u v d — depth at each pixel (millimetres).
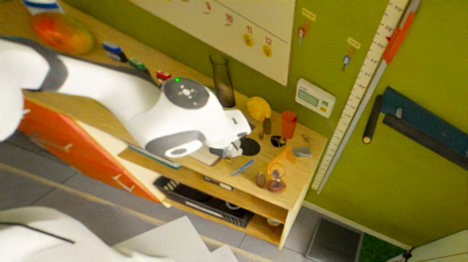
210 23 738
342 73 773
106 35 836
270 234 1467
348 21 635
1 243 265
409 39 632
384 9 590
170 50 888
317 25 666
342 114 912
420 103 789
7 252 278
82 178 1286
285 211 1083
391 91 754
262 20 685
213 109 377
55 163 1269
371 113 696
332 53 724
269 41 735
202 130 402
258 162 834
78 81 294
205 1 683
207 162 744
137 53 854
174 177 946
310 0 617
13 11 732
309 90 807
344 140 1013
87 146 834
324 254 1619
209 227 1437
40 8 690
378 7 589
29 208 335
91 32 753
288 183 843
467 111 766
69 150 931
